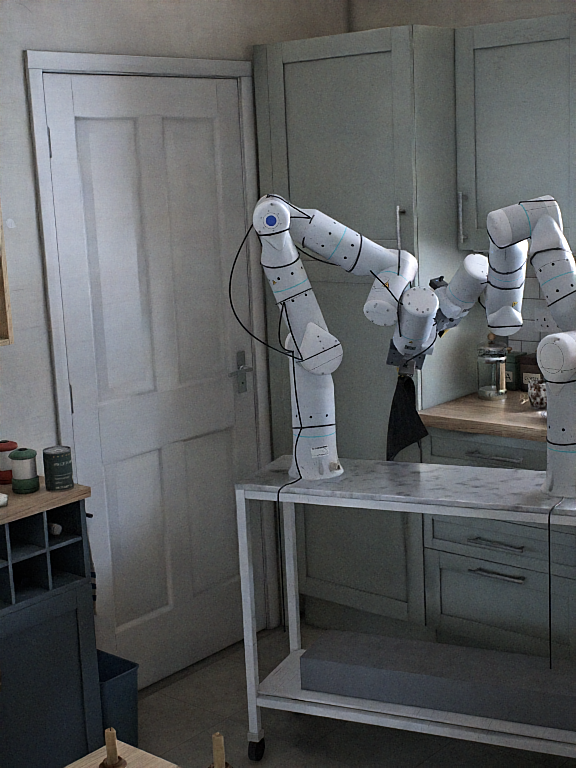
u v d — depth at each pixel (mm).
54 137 3489
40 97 3422
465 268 3454
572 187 3645
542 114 3677
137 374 3827
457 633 3925
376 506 3148
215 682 4003
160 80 3789
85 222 3620
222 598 4230
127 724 3443
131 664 3474
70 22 3496
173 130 3857
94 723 3271
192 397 4024
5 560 3014
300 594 4568
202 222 3993
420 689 3266
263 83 4063
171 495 3988
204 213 3996
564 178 3666
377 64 3747
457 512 3057
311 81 3931
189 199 3937
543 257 3077
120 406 3778
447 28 3795
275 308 4207
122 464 3820
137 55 3704
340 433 4115
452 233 3924
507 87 3740
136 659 3931
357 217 3903
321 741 3566
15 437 3473
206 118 3971
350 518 4153
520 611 3754
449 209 3897
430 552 3939
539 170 3717
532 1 3984
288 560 3648
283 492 3254
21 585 3082
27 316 3468
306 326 3190
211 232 4030
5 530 2991
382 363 3940
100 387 3721
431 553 3937
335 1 4417
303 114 3978
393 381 3923
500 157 3799
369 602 4152
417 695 3273
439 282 3643
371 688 3328
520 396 3897
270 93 4046
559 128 3648
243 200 4137
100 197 3646
